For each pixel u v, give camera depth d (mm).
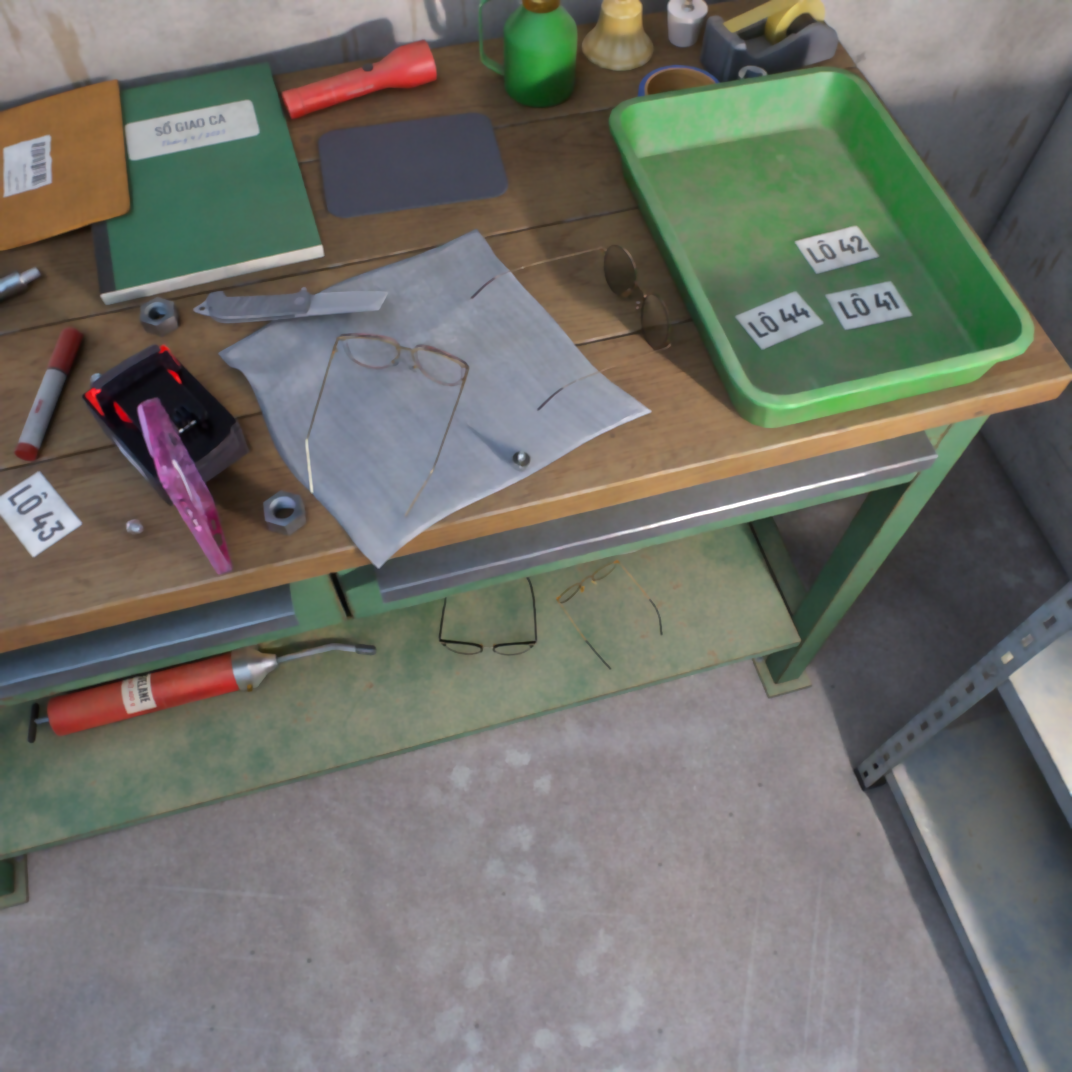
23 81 1002
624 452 817
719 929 1428
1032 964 1288
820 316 891
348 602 910
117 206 922
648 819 1505
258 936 1413
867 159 973
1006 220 1654
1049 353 877
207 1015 1361
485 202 960
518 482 801
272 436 819
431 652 1432
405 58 1007
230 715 1381
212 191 943
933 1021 1370
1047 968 1286
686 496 889
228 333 874
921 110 1401
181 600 765
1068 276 1545
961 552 1744
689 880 1461
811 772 1545
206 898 1438
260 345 866
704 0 1147
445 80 1052
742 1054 1347
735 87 962
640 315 891
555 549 861
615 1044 1351
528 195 966
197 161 964
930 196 896
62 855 1464
